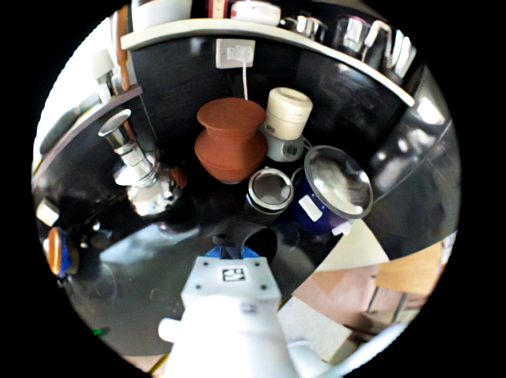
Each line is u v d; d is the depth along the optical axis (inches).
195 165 20.04
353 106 14.60
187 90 12.75
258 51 12.86
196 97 14.17
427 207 6.14
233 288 3.98
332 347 6.62
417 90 3.58
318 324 9.60
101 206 13.95
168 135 15.67
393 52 3.35
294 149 18.85
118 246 11.81
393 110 9.43
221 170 13.49
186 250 13.49
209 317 2.08
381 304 24.88
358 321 23.27
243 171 14.44
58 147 4.30
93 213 13.07
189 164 20.06
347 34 5.58
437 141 3.55
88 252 9.52
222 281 4.33
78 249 8.84
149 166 9.45
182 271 12.10
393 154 9.46
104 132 6.31
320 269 32.59
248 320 2.08
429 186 5.70
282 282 12.41
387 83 6.39
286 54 14.89
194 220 15.56
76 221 10.41
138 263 11.43
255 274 4.89
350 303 29.40
